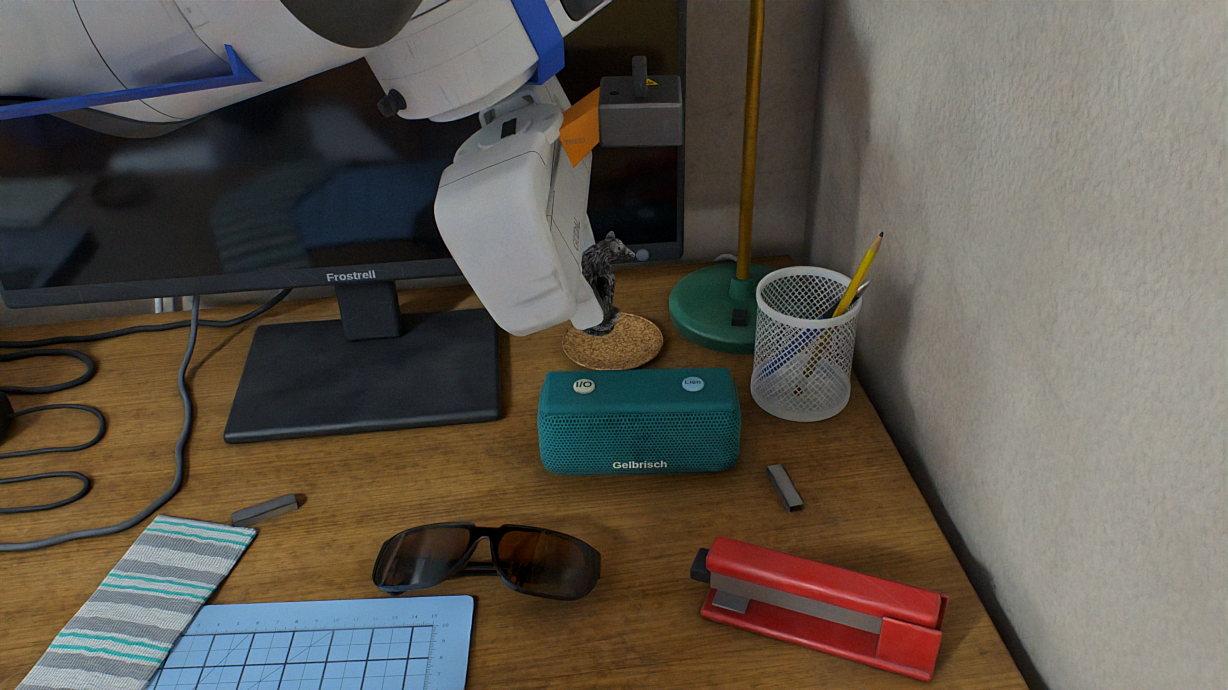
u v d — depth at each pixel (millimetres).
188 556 731
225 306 1028
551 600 699
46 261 803
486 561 728
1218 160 454
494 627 681
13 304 821
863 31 857
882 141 840
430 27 477
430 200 812
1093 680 601
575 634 675
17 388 892
